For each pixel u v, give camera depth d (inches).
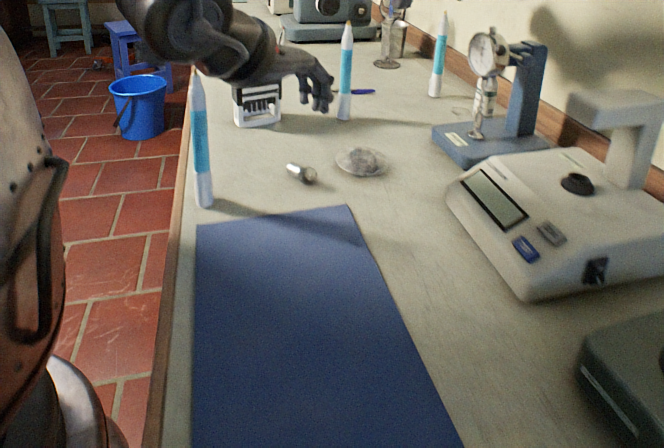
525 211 16.59
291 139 25.31
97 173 74.43
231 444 10.53
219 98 30.45
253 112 28.08
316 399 11.61
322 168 22.54
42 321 13.68
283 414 11.23
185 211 18.95
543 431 11.17
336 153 24.01
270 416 11.17
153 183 72.31
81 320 47.80
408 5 22.79
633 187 17.40
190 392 11.80
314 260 16.33
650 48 20.35
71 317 48.07
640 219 15.72
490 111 28.17
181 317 14.00
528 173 18.38
